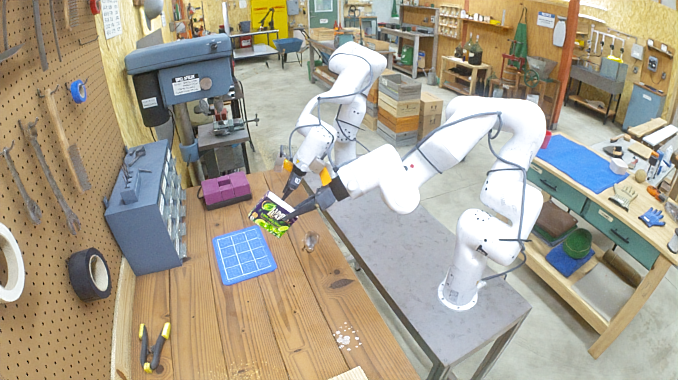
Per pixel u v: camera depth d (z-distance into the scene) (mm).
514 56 4239
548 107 4166
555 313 1711
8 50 312
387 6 10768
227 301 865
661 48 3317
